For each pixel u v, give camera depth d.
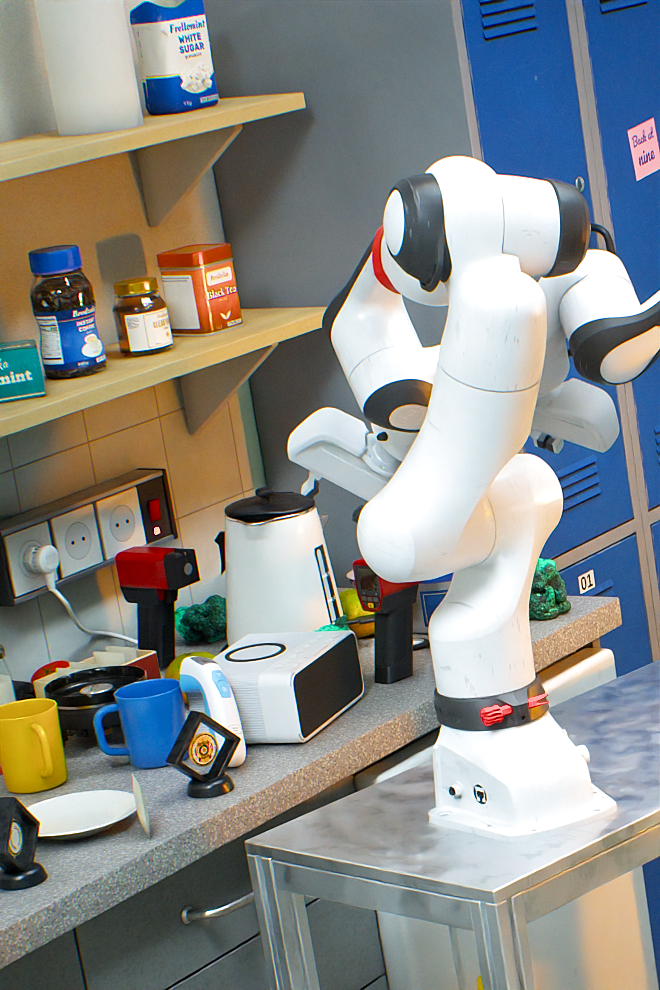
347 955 3.633
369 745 3.584
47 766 3.467
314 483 3.632
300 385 4.261
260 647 3.668
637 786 3.311
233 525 3.833
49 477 3.955
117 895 3.210
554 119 4.145
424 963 3.704
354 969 3.647
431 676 3.784
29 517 3.877
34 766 3.495
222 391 4.138
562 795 3.206
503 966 3.070
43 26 3.782
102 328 4.039
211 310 4.003
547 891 3.107
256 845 3.283
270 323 4.048
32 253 3.773
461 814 3.262
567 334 3.521
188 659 3.534
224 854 3.423
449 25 3.936
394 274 3.258
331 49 4.045
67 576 3.923
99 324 4.033
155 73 3.937
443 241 3.036
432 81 3.978
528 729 3.232
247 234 4.222
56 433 3.962
